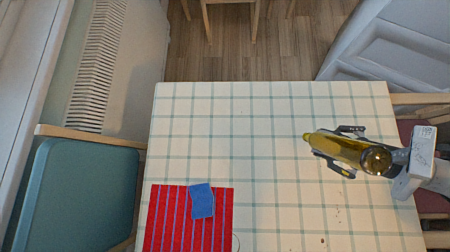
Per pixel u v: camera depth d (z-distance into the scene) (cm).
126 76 87.1
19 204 53.6
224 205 52.9
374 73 93.8
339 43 109.8
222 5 166.1
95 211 53.4
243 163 55.9
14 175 50.0
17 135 52.7
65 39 68.0
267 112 60.0
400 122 86.1
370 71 94.0
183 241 50.9
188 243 50.7
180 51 154.7
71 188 47.4
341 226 50.5
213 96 62.2
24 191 54.9
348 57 93.3
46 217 41.9
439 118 131.9
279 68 147.1
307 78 143.9
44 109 60.6
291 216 51.6
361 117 58.4
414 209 51.0
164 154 57.6
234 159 56.4
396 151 33.3
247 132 58.4
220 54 152.6
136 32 95.9
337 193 52.7
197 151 57.4
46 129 45.2
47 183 42.7
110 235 59.0
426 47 70.9
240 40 155.5
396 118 92.1
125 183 66.6
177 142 58.4
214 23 161.2
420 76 83.2
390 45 77.8
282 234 50.5
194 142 58.2
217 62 150.6
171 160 57.0
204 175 55.4
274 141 57.4
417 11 62.5
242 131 58.6
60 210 44.6
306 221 51.1
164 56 133.9
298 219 51.3
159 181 55.4
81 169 50.5
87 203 51.1
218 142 57.9
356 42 83.9
